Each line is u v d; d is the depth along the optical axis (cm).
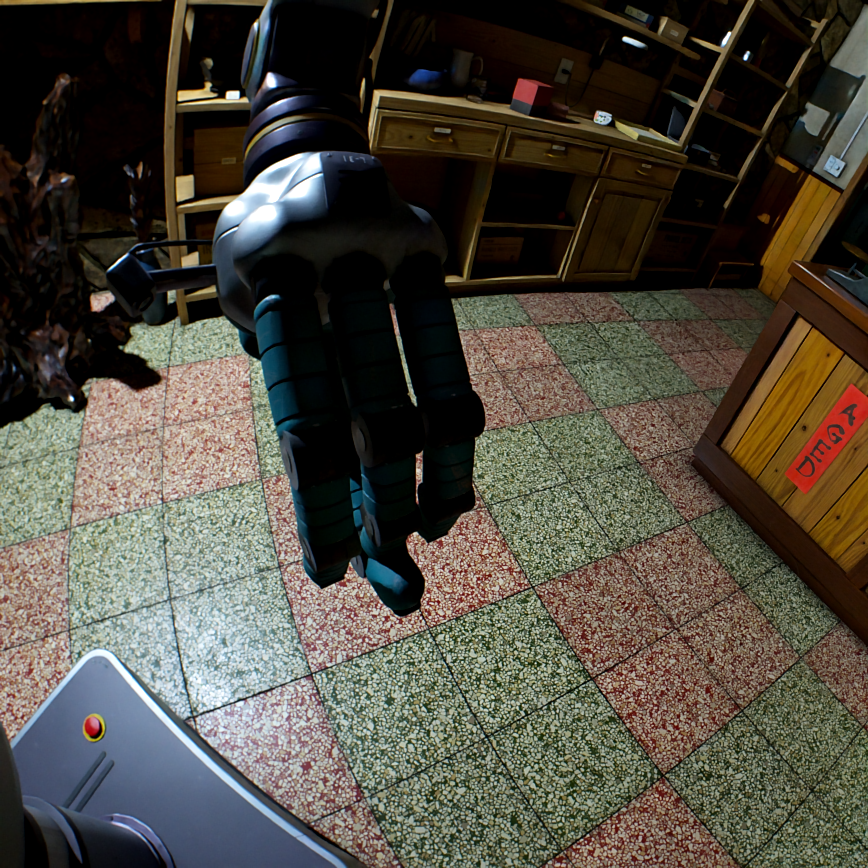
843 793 117.3
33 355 52.3
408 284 21.4
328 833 58.5
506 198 192.5
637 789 97.2
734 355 279.2
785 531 166.9
